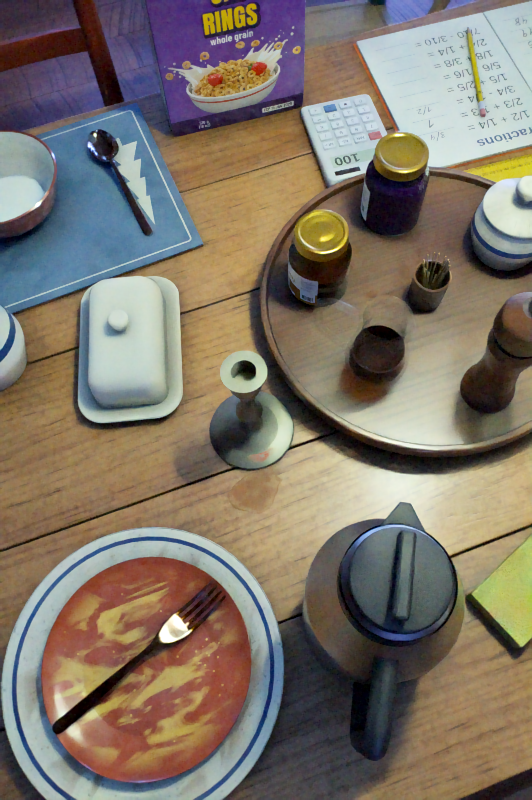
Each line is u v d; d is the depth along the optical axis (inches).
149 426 30.64
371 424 28.82
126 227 34.91
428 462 29.54
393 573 18.28
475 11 40.92
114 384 29.13
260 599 26.63
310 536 28.39
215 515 28.88
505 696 25.70
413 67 38.83
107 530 28.76
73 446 30.36
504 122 36.94
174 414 30.84
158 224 34.92
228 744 24.79
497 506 28.66
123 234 34.74
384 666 18.67
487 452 29.64
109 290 30.78
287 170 36.39
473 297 31.19
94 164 36.69
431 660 20.32
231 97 36.13
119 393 29.53
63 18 85.94
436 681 25.99
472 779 24.63
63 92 80.68
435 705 25.65
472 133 36.69
